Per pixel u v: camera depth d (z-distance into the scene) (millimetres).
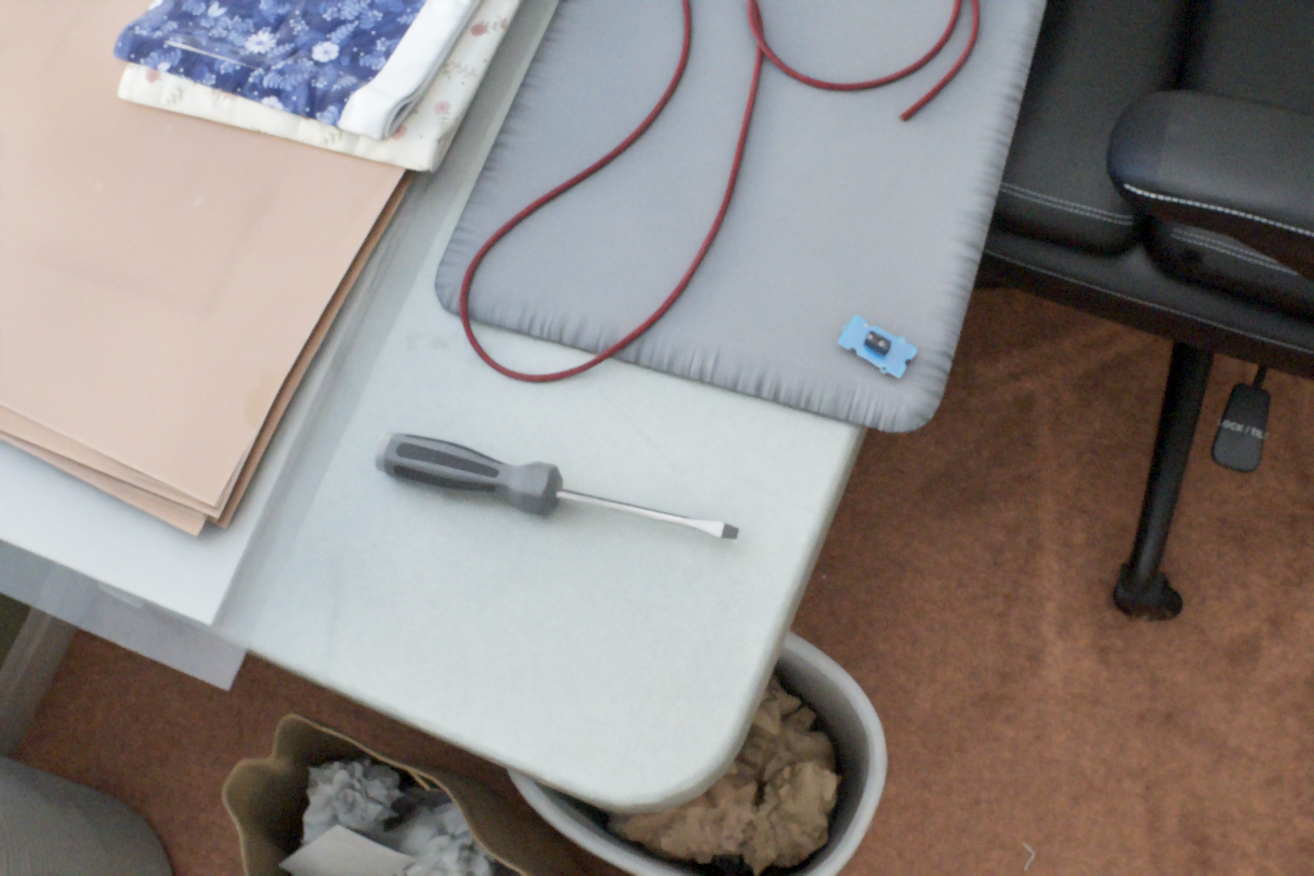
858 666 1440
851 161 810
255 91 827
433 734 721
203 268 802
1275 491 1467
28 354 792
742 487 751
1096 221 1019
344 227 803
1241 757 1363
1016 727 1400
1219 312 1029
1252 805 1343
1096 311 1082
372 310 813
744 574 732
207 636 1517
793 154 816
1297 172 747
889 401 750
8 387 785
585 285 795
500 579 743
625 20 865
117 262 810
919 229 788
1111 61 1052
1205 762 1365
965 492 1501
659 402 774
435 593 744
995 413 1533
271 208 813
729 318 779
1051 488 1493
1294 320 1017
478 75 829
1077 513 1480
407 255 825
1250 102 775
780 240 795
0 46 889
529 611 735
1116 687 1404
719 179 814
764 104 831
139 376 779
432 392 789
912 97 824
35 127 858
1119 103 1041
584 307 789
